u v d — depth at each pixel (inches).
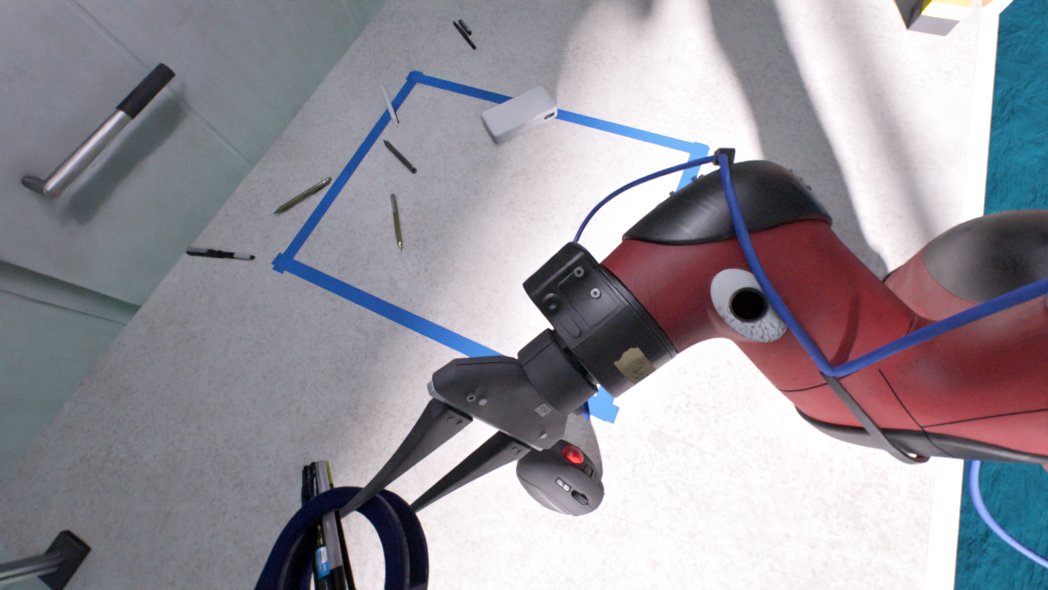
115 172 29.97
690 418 22.31
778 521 20.06
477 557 20.93
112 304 34.29
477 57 35.36
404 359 25.51
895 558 18.99
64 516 24.17
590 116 31.36
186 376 26.78
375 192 30.90
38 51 24.43
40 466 25.54
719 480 21.02
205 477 24.10
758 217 8.42
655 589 19.58
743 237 8.19
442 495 12.41
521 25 36.31
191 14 30.82
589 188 28.83
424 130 32.78
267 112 39.23
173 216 34.74
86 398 27.00
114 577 22.56
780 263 8.42
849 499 20.07
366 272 28.27
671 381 23.17
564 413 10.39
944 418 7.21
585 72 33.20
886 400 7.81
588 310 9.57
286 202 30.81
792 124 28.95
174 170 33.55
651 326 9.12
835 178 26.92
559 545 20.73
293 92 41.03
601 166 29.44
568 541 20.75
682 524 20.47
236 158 38.02
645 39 33.87
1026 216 11.13
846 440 8.98
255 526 22.74
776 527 19.97
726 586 19.31
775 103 29.82
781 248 8.41
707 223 8.71
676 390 22.95
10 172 25.13
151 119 30.85
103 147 27.02
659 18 34.64
